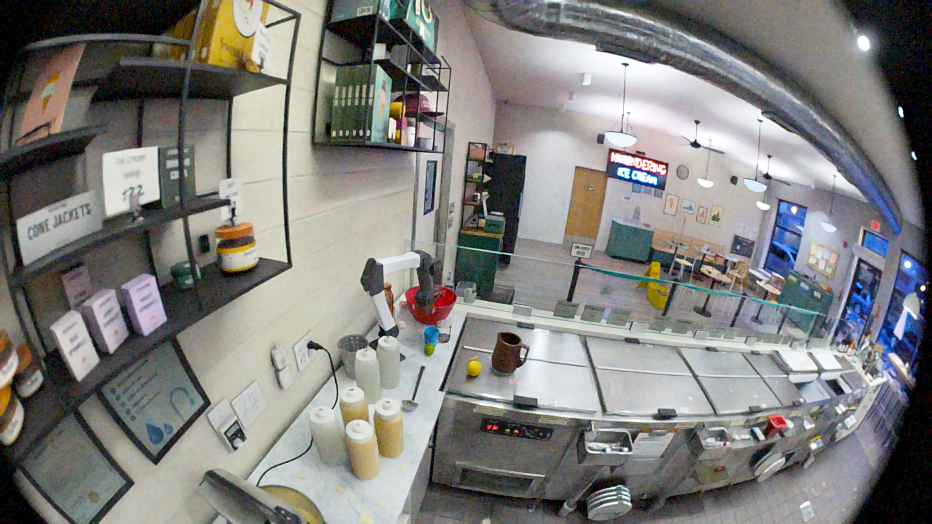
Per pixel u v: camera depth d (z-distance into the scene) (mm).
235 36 306
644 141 5849
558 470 1211
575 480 1221
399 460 816
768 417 832
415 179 1846
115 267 297
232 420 590
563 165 6603
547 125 6350
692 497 1166
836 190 2088
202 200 377
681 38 1182
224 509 331
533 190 6993
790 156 2566
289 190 775
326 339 1112
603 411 1088
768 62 941
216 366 572
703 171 5602
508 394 1165
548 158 6632
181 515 353
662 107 3740
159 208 316
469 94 3107
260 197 667
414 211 1934
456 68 2328
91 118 174
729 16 835
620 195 6488
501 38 2749
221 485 331
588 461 978
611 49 1535
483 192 4429
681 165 5725
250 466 664
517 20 1516
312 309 995
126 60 129
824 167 1821
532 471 1246
